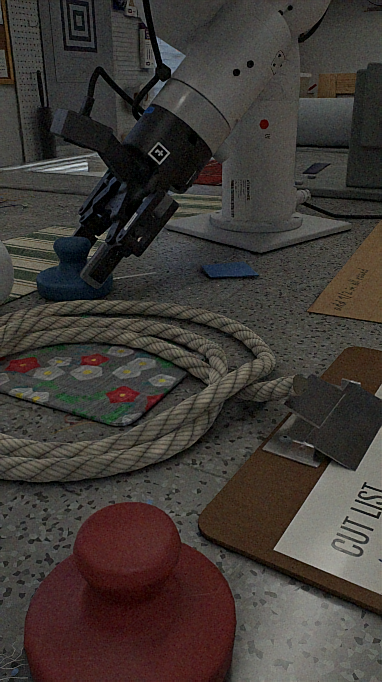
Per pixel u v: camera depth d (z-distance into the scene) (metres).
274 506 0.266
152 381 0.381
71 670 0.176
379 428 0.325
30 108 2.866
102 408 0.349
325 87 2.771
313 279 0.587
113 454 0.290
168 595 0.191
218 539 0.247
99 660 0.178
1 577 0.234
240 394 0.350
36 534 0.256
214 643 0.185
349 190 0.987
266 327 0.472
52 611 0.195
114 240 0.505
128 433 0.303
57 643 0.184
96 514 0.194
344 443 0.305
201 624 0.190
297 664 0.197
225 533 0.250
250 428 0.333
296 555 0.238
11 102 2.783
